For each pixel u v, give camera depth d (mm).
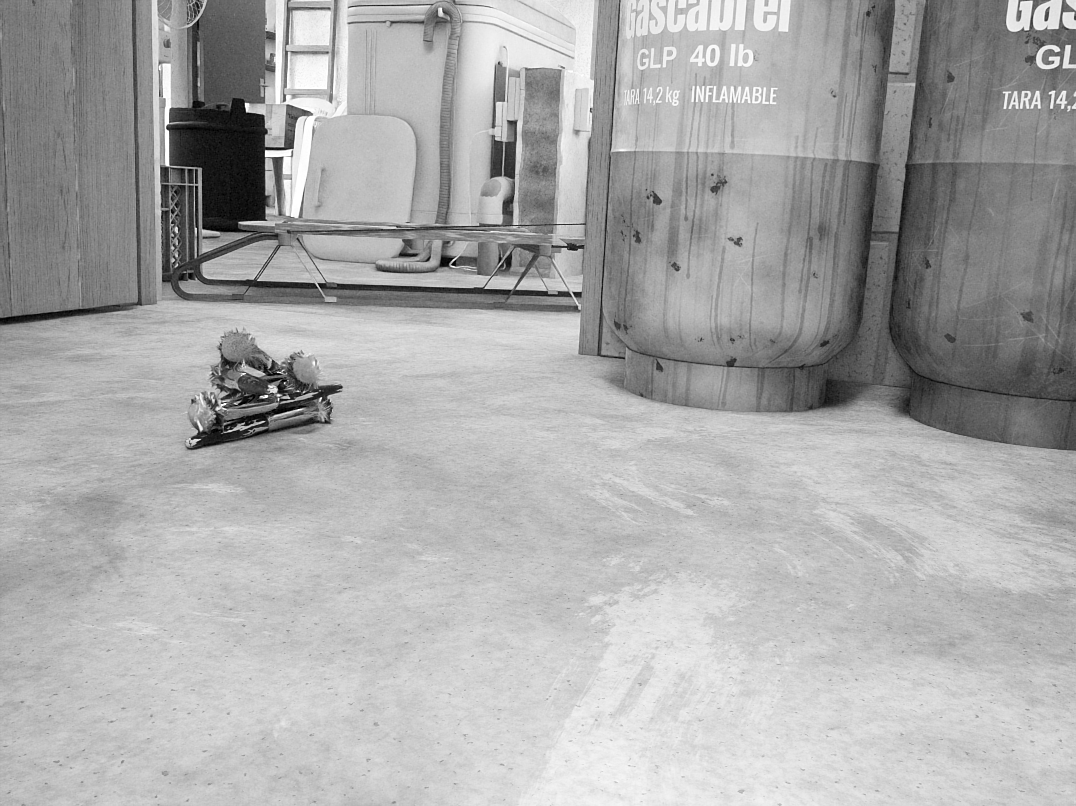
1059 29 991
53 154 1606
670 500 822
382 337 1638
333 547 676
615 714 475
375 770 420
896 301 1179
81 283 1690
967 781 434
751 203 1117
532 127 2954
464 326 1824
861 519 797
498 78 3175
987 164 1044
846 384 1418
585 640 553
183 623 549
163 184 2286
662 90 1140
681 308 1158
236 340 909
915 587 657
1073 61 989
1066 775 443
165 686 480
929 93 1112
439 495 803
